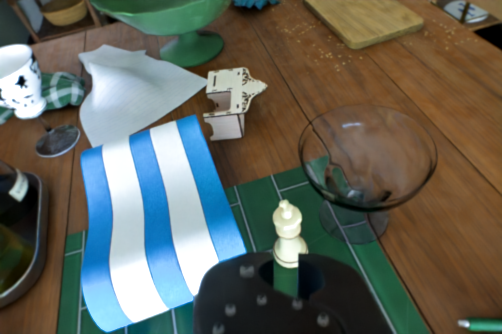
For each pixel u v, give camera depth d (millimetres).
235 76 500
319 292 130
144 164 383
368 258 347
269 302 122
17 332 348
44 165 504
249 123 502
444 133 441
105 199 367
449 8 1535
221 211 322
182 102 552
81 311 352
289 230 305
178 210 338
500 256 333
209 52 625
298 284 181
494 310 303
